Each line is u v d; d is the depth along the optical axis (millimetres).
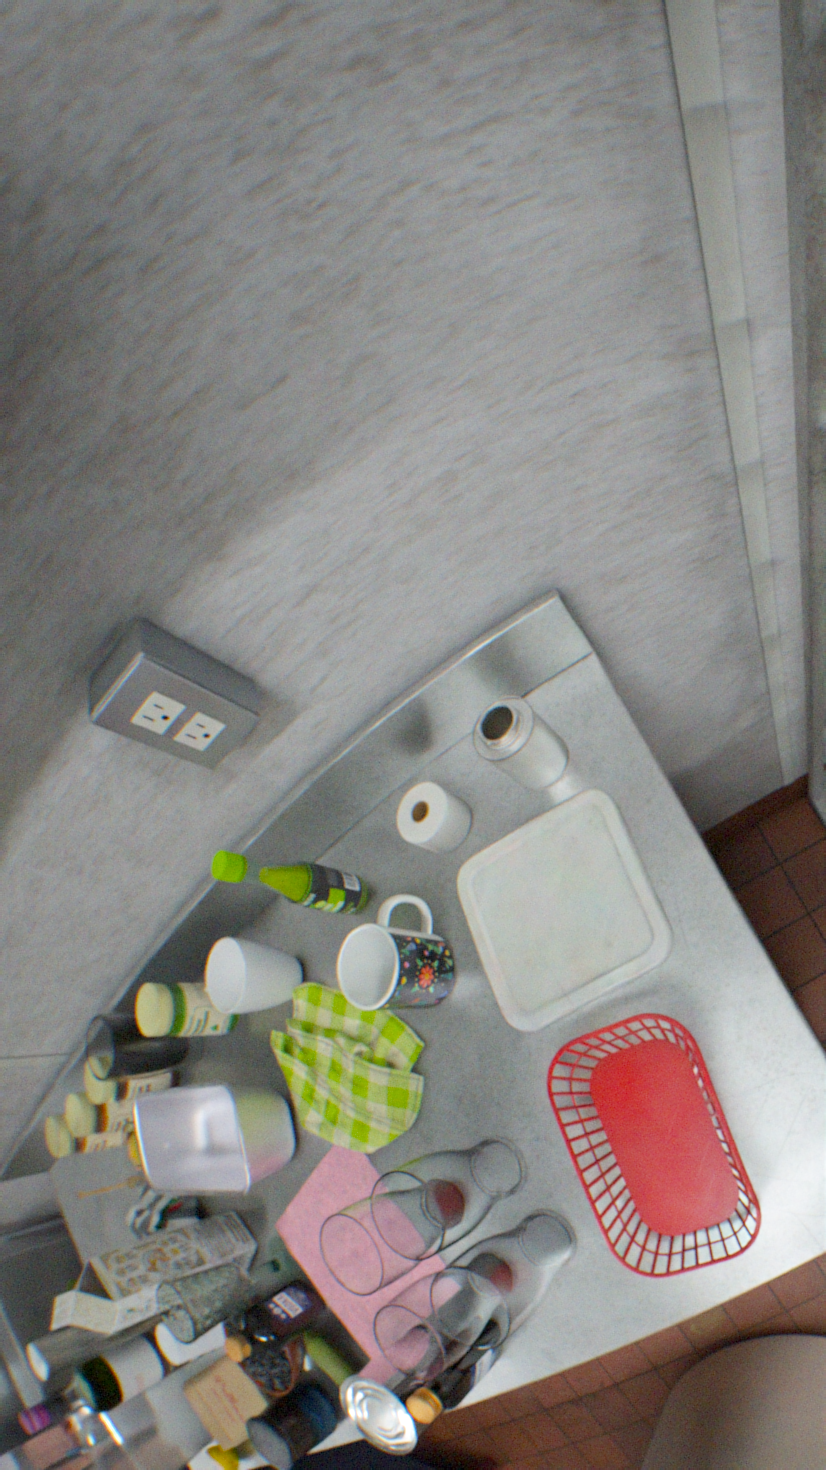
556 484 338
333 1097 498
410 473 257
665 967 524
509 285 176
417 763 519
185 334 100
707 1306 512
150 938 423
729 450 387
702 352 282
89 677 195
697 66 97
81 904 313
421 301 159
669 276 213
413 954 455
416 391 207
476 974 524
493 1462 1350
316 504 231
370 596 326
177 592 206
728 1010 523
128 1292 318
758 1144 518
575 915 513
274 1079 520
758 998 523
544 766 497
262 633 282
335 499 237
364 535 276
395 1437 392
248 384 140
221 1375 469
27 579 124
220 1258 448
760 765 1113
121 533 151
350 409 192
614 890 514
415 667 423
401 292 148
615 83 95
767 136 141
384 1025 512
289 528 232
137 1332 387
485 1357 463
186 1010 435
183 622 225
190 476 157
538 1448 1371
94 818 271
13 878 233
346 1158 514
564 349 234
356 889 502
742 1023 522
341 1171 514
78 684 191
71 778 231
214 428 146
